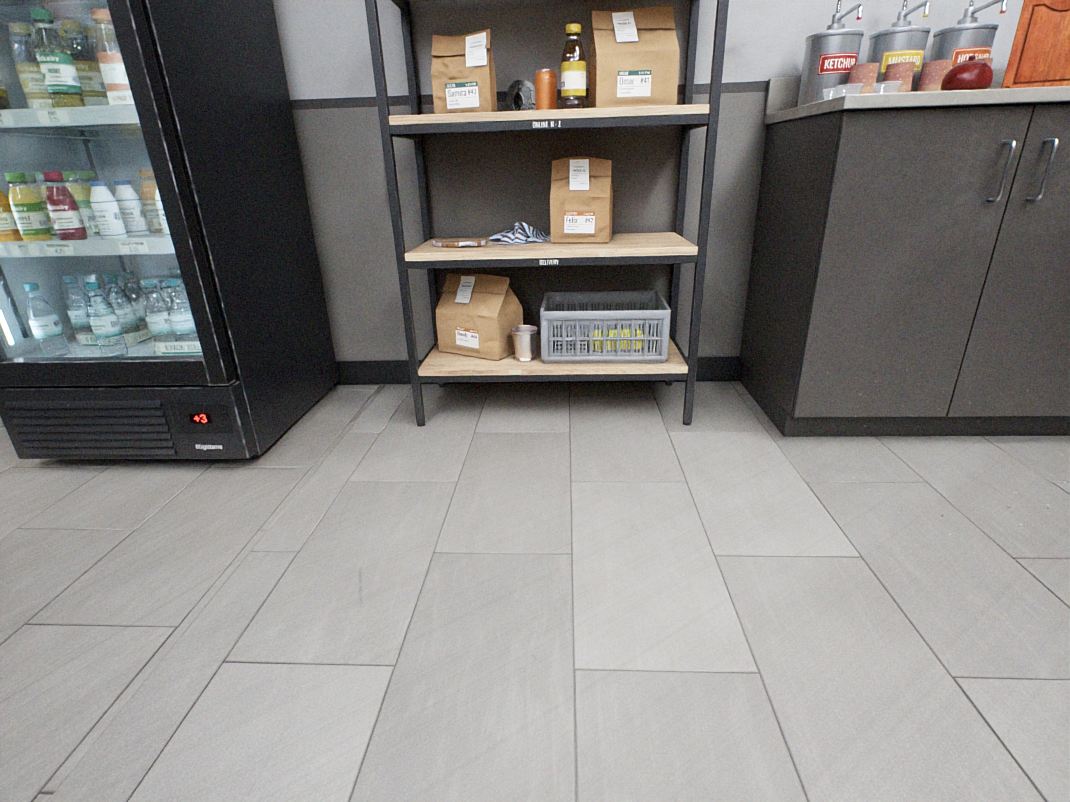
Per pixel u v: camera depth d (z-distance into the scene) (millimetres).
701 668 946
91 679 961
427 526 1345
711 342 2109
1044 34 1313
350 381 2243
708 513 1360
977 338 1504
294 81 1838
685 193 1871
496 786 776
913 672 927
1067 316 1470
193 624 1072
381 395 2136
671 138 1847
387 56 1797
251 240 1601
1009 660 942
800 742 822
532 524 1339
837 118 1345
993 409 1580
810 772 781
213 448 1580
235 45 1530
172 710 901
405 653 994
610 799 756
